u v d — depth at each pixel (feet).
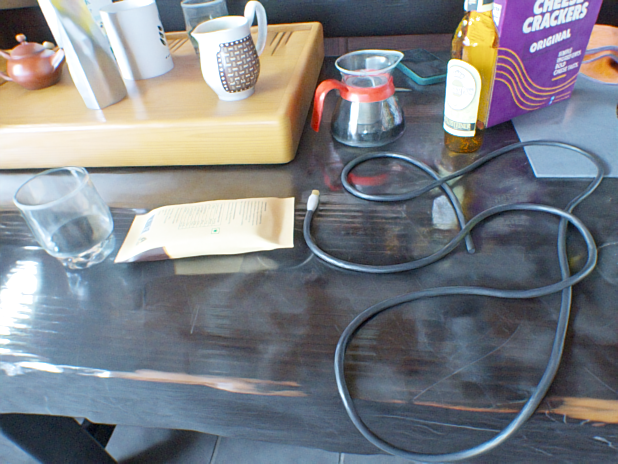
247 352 1.100
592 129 1.732
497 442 0.925
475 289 1.159
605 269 1.191
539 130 1.763
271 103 1.727
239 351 1.104
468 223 1.332
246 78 1.710
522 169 1.587
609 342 1.021
